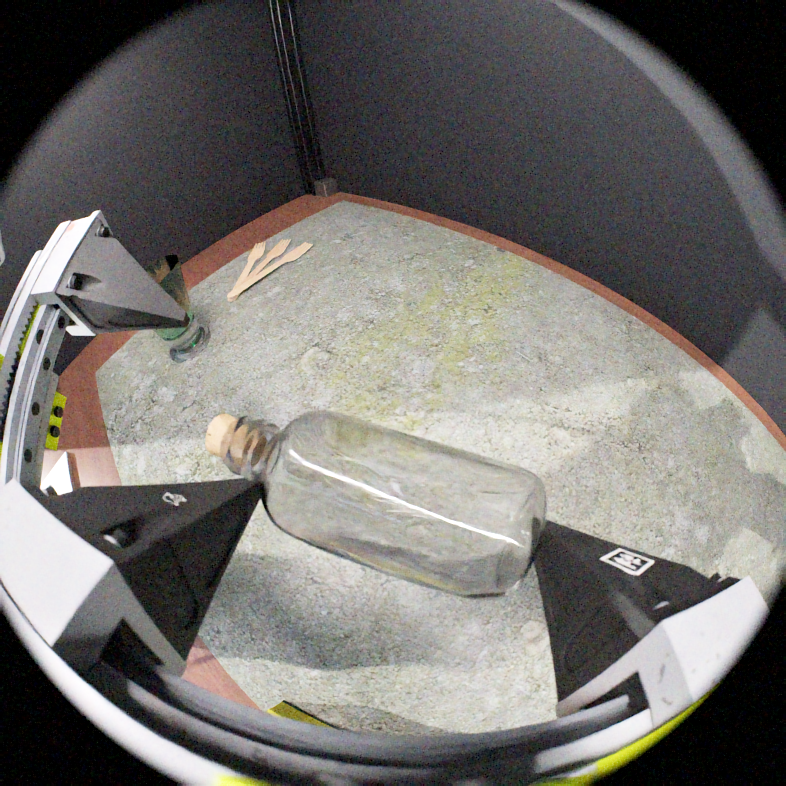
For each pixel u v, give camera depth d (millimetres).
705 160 138
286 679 161
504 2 132
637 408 261
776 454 179
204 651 171
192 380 336
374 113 414
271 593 204
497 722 128
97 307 87
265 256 480
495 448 258
